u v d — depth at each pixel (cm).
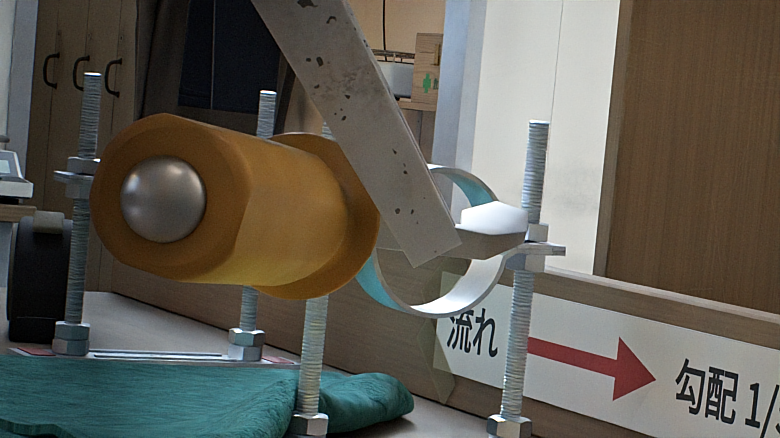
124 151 41.5
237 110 664.1
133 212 41.1
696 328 98.1
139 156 41.5
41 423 93.6
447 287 117.4
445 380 117.3
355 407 101.5
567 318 107.1
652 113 112.3
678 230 113.9
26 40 446.3
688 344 98.4
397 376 122.0
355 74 47.0
